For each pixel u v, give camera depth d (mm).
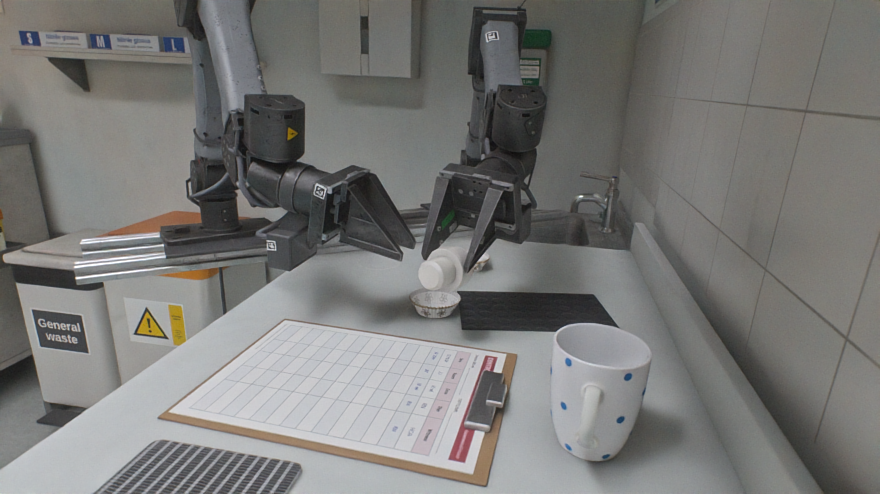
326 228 591
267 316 714
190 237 886
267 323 694
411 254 990
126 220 2020
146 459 441
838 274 394
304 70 1708
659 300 780
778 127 520
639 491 432
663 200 970
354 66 1553
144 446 461
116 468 436
